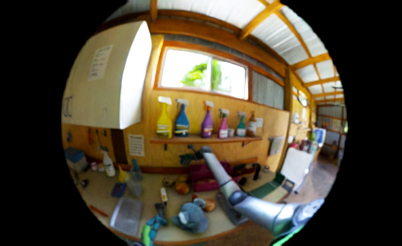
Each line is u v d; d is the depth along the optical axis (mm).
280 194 469
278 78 1291
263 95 1206
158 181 634
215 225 318
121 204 299
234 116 883
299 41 551
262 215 150
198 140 628
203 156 536
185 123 652
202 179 695
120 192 379
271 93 1263
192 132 785
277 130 1161
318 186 781
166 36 717
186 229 269
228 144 910
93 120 282
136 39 295
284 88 1404
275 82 1258
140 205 359
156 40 563
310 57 681
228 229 285
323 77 895
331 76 615
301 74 1320
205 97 774
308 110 1998
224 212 410
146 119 660
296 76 1442
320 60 493
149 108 656
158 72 746
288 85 1230
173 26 648
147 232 136
